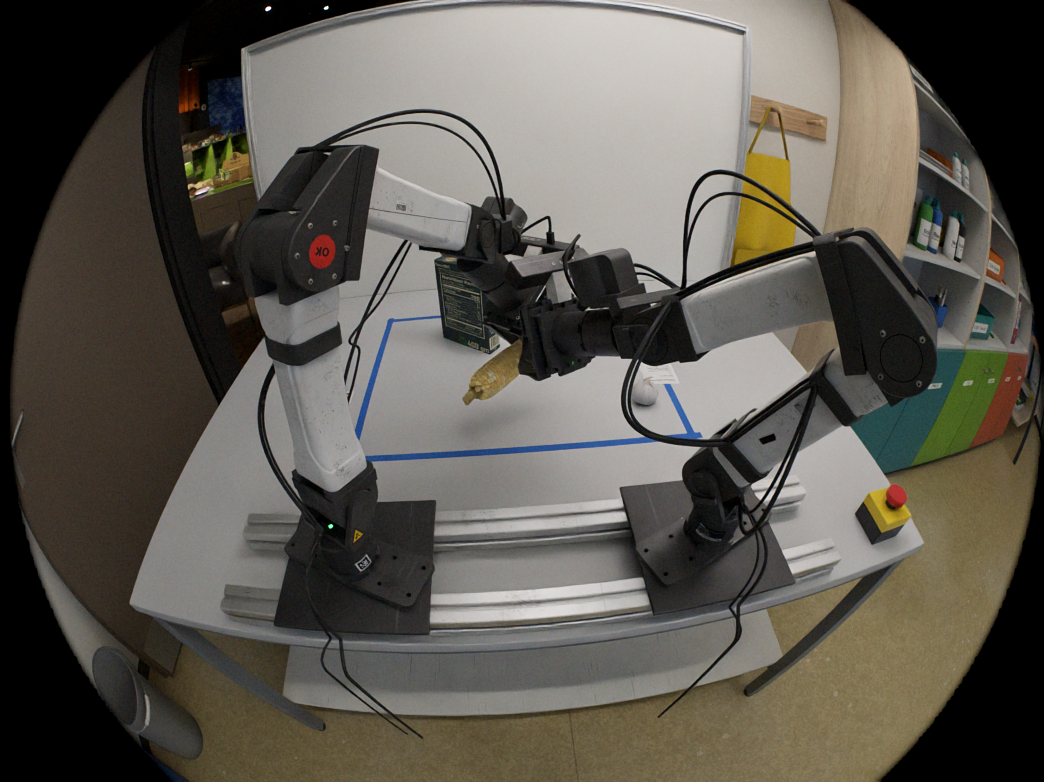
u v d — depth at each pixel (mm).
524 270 532
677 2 849
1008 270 1055
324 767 888
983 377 1290
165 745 630
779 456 392
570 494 671
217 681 1039
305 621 454
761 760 867
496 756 971
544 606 489
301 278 301
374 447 753
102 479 868
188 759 740
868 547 546
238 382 917
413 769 925
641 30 816
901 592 1201
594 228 1163
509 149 1013
